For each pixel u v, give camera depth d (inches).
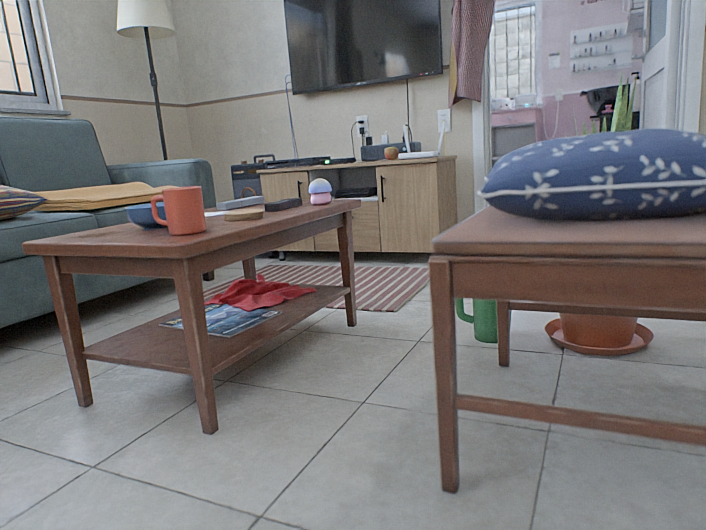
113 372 57.38
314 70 112.68
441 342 30.54
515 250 27.63
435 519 30.66
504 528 29.52
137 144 120.95
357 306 74.08
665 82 93.81
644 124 117.82
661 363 49.04
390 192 97.37
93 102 110.25
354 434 40.70
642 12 127.09
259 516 32.19
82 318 80.31
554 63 206.13
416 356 55.25
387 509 31.83
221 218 52.86
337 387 49.28
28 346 68.69
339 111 115.92
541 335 58.46
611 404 42.24
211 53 127.33
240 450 39.69
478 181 105.46
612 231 27.28
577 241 26.16
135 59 119.85
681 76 88.91
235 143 130.27
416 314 69.49
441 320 30.21
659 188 27.34
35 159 87.49
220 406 47.25
